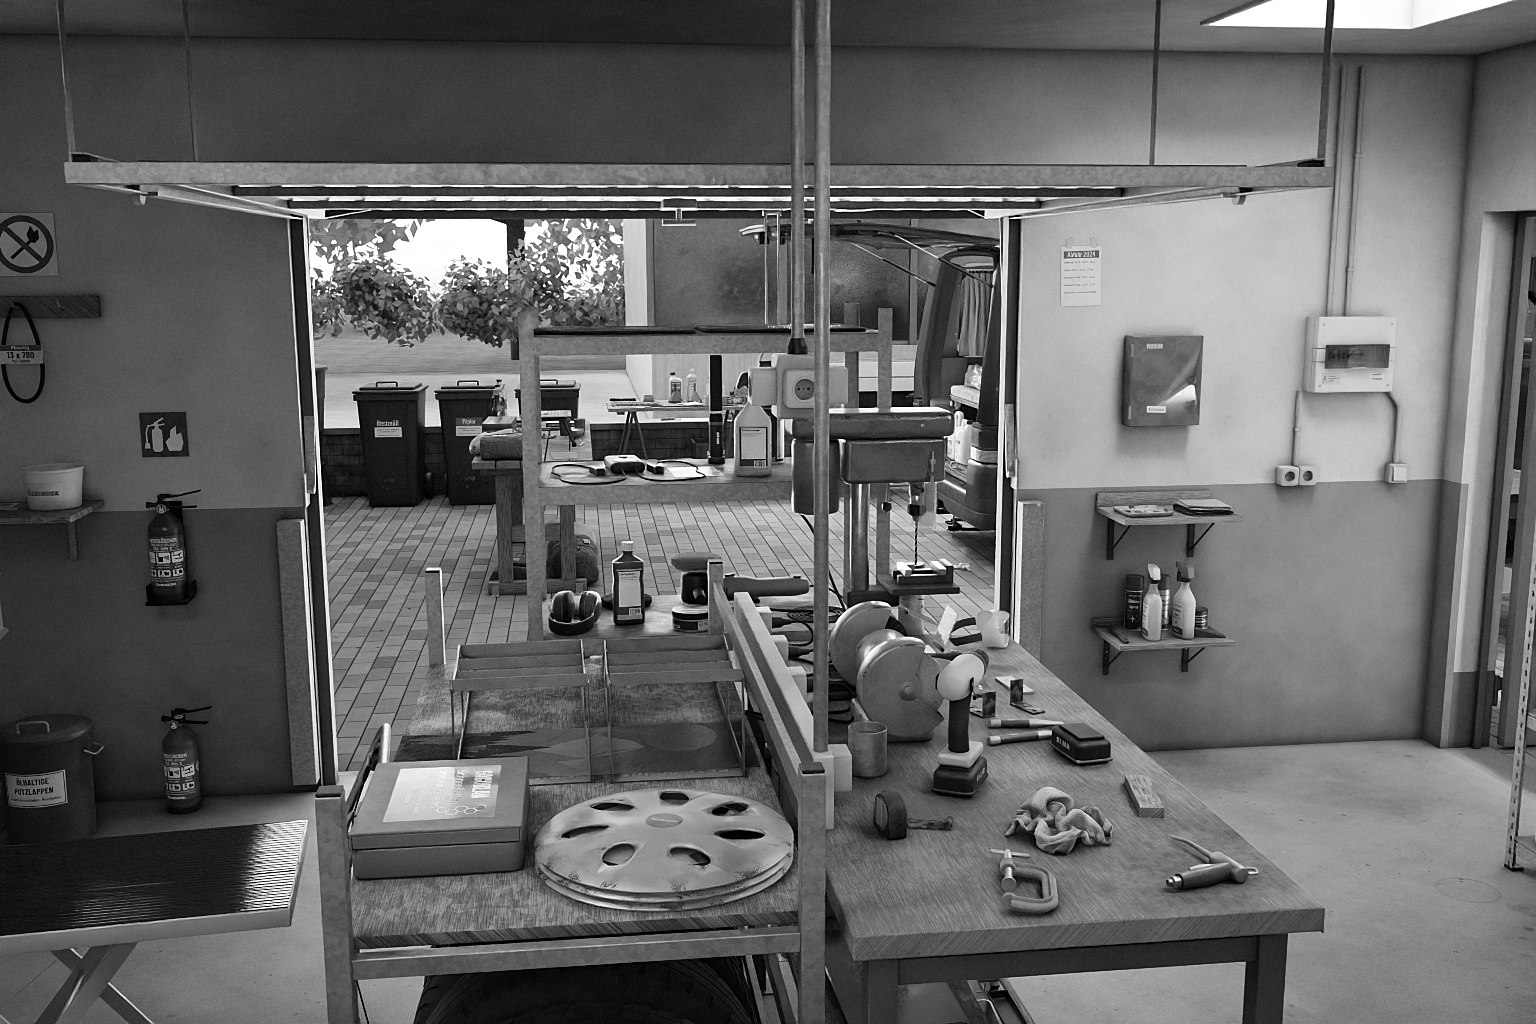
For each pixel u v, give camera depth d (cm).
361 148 474.3
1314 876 435.5
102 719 495.6
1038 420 519.2
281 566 487.9
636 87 481.9
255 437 485.9
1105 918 207.2
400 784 239.9
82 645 490.5
